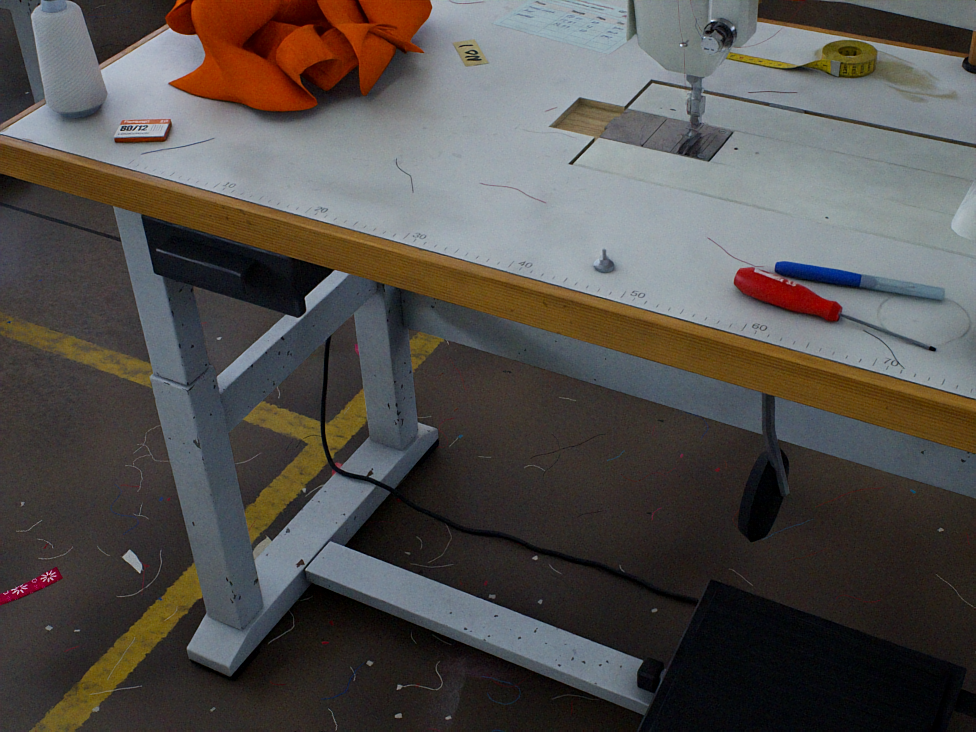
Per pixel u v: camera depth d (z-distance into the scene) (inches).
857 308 42.71
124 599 75.04
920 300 42.89
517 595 74.03
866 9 129.06
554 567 75.51
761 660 64.38
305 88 52.81
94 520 79.96
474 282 45.44
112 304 96.89
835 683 63.03
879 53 56.14
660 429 84.03
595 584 74.41
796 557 75.31
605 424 84.61
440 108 54.09
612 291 43.98
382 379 77.64
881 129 51.30
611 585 74.30
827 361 40.74
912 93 53.31
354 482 78.47
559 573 75.14
